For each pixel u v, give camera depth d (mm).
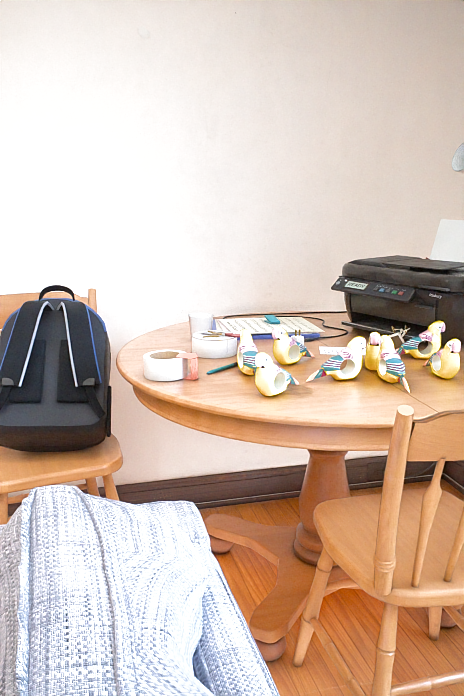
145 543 824
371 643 1728
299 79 2164
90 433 1751
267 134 2181
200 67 2075
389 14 2188
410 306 1839
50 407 1749
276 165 2215
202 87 2091
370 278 1929
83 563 758
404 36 2220
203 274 2242
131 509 891
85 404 1769
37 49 1944
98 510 861
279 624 1636
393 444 1039
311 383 1493
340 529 1430
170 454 2374
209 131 2130
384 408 1331
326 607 1873
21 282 2094
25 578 716
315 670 1632
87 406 1767
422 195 2381
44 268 2102
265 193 2229
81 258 2124
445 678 1306
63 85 1986
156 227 2162
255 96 2141
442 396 1407
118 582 742
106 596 706
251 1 2066
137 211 2134
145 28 2006
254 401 1370
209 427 1419
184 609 776
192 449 2392
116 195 2104
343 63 2189
